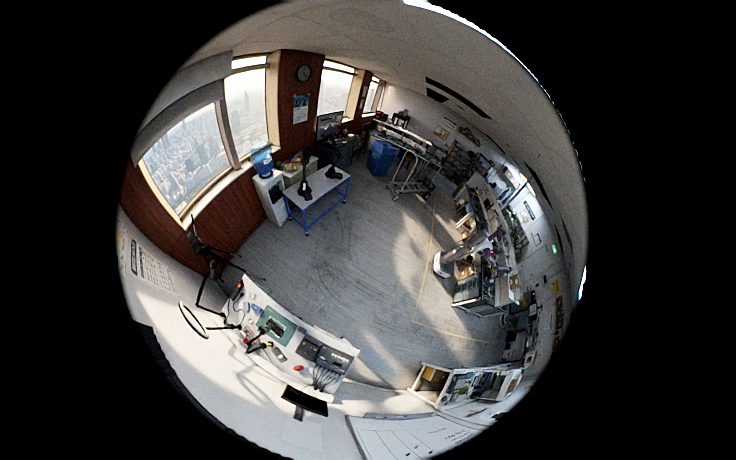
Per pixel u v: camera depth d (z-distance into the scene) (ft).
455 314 6.409
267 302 3.310
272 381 1.735
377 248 7.906
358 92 8.001
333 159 8.367
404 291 6.831
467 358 4.603
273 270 6.078
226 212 4.494
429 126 12.987
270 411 0.688
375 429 0.842
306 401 1.324
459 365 4.374
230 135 3.051
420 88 6.861
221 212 4.212
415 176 13.318
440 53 0.812
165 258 1.562
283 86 3.256
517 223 10.722
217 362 1.007
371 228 8.550
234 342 2.124
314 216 8.192
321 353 2.778
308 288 6.052
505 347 4.420
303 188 5.759
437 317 6.227
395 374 4.305
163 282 0.987
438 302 6.740
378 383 3.977
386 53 2.011
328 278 6.507
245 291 3.263
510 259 4.536
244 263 5.819
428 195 11.113
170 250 1.932
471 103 2.999
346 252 7.413
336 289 6.304
